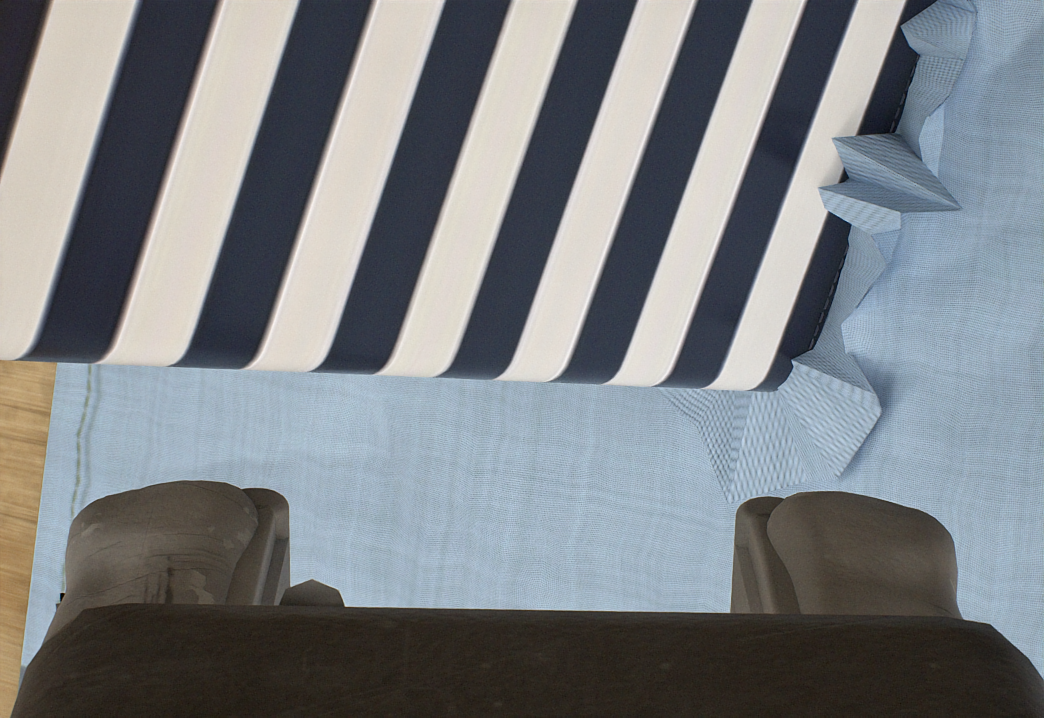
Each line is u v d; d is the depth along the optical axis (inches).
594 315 14.65
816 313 16.10
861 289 15.82
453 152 13.37
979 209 15.54
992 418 15.46
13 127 11.43
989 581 15.44
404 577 18.34
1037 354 15.27
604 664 3.27
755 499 6.92
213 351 12.80
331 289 13.16
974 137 15.58
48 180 11.68
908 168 15.42
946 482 15.63
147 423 20.06
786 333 15.97
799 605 6.39
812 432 16.06
